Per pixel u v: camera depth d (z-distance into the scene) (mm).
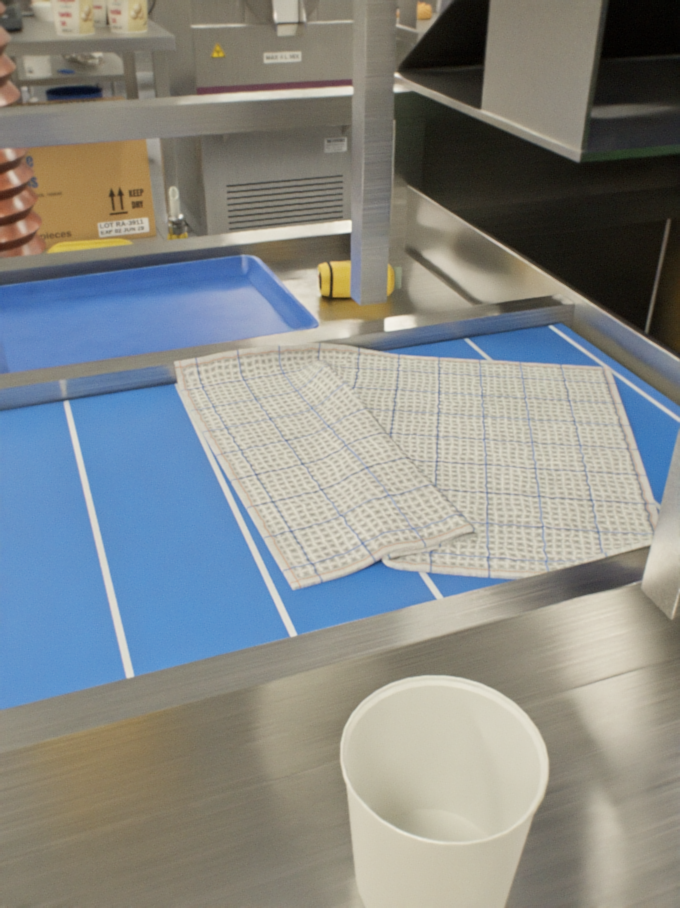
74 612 571
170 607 576
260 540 636
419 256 1313
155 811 516
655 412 800
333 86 3128
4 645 545
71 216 2981
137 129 1138
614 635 590
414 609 547
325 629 531
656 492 693
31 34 2629
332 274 1151
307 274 1252
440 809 518
